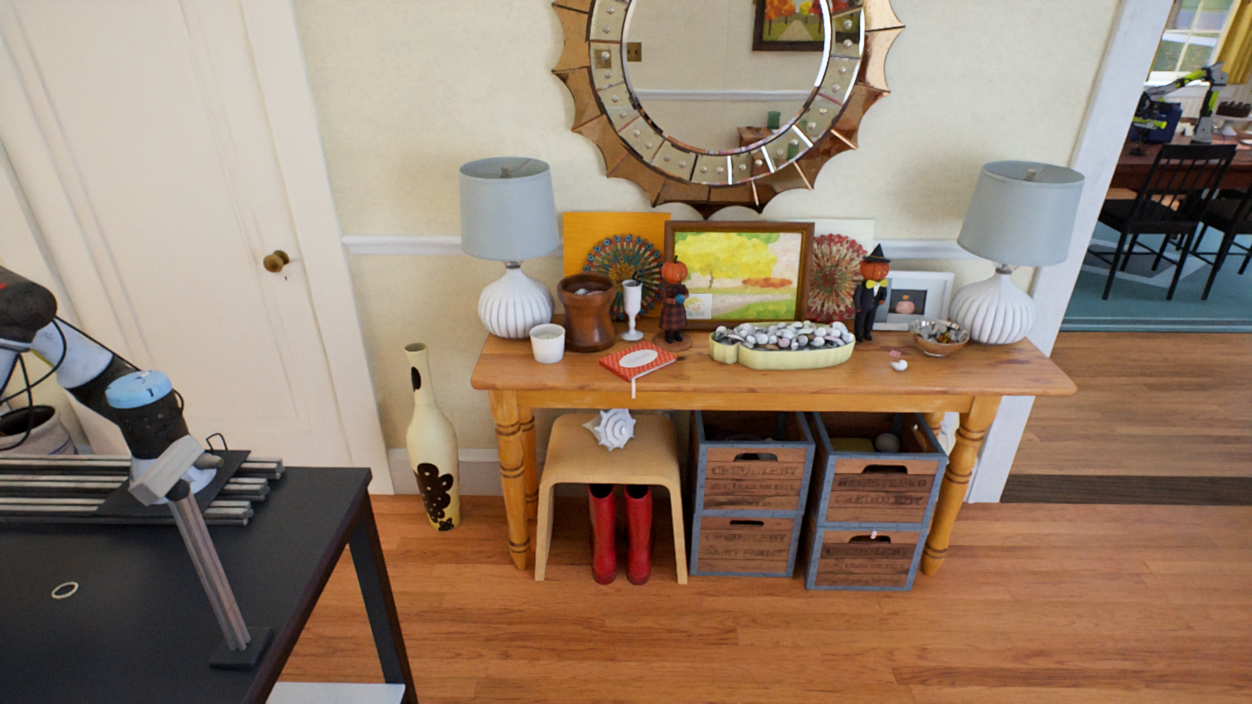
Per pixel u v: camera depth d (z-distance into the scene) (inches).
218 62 70.16
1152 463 103.60
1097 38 67.70
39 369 88.72
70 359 43.99
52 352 43.17
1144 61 67.96
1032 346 73.47
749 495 77.92
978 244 67.69
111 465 50.20
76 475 50.71
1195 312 148.82
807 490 77.22
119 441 93.17
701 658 74.11
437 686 71.14
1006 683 71.60
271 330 85.66
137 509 45.72
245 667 36.86
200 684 36.13
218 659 36.91
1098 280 164.04
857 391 66.58
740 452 74.79
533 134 73.15
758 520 79.68
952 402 71.39
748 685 71.32
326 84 71.02
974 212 68.00
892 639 76.26
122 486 47.74
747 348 68.19
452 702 69.60
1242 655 74.59
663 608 79.89
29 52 70.30
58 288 82.38
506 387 67.04
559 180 75.52
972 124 71.89
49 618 39.77
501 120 72.49
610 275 77.48
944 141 72.78
